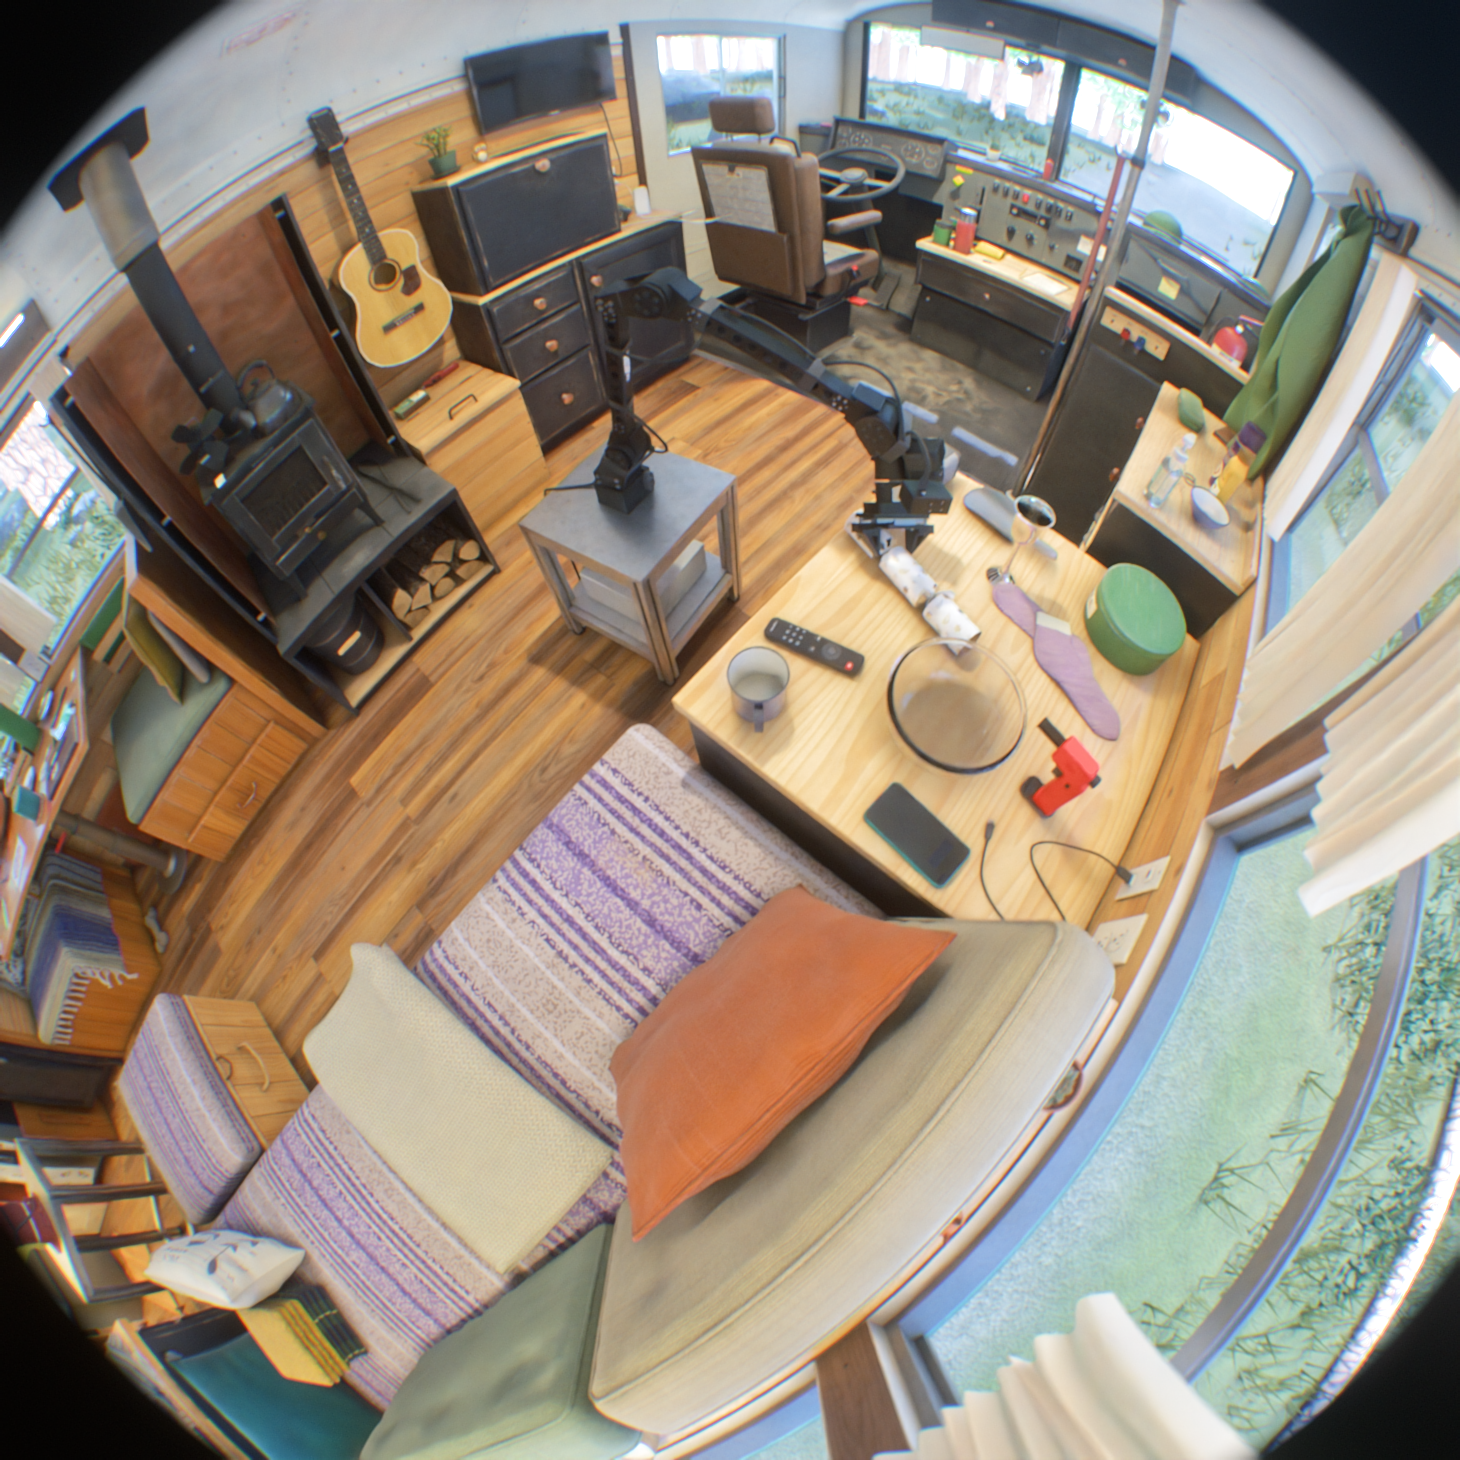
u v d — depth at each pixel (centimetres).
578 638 161.5
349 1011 75.3
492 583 171.5
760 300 202.5
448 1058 70.1
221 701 111.9
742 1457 24.2
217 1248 38.7
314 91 41.6
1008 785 78.9
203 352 65.9
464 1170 64.3
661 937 85.5
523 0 49.0
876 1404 21.6
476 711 153.4
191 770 109.8
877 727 83.2
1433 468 18.0
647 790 95.5
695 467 123.8
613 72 95.0
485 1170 64.3
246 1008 106.2
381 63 47.6
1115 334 107.3
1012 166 144.9
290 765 143.3
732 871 89.6
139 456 67.0
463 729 151.3
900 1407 20.0
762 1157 47.2
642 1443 24.5
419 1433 19.0
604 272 149.7
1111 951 57.7
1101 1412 8.2
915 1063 41.5
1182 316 139.4
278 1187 61.3
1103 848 74.3
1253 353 125.4
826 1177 36.5
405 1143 65.2
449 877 134.7
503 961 83.8
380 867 135.6
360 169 76.5
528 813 141.3
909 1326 33.2
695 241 193.6
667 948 84.8
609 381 88.7
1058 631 87.2
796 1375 32.0
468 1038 72.9
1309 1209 11.7
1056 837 75.5
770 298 196.1
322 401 124.2
